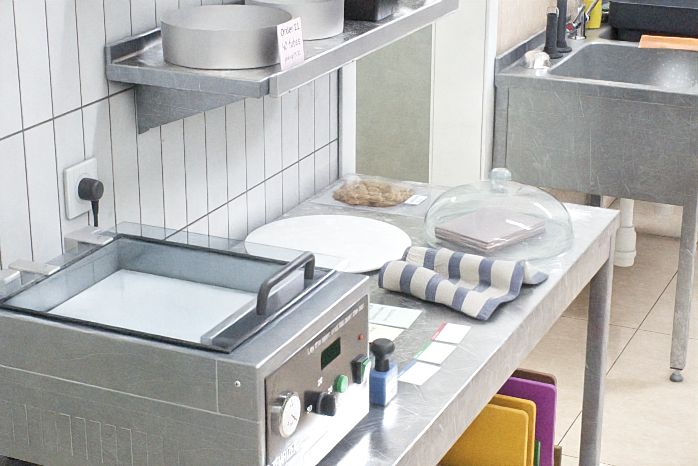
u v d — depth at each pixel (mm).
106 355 1866
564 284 2723
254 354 1800
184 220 2682
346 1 2695
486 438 2896
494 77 4170
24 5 2155
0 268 2194
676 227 5518
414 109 4464
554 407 2921
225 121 2773
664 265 5134
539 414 2940
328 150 3224
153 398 1856
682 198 4053
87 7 2302
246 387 1785
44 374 1923
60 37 2248
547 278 2688
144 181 2534
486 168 4229
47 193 2276
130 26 2423
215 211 2786
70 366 1898
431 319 2503
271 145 2964
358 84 4520
